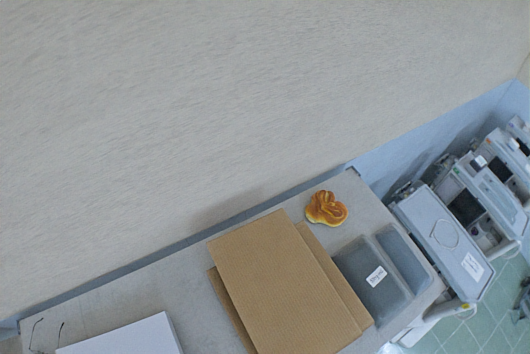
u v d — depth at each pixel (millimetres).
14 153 361
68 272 709
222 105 553
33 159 395
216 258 677
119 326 699
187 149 601
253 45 470
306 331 566
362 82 724
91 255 709
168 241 875
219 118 578
